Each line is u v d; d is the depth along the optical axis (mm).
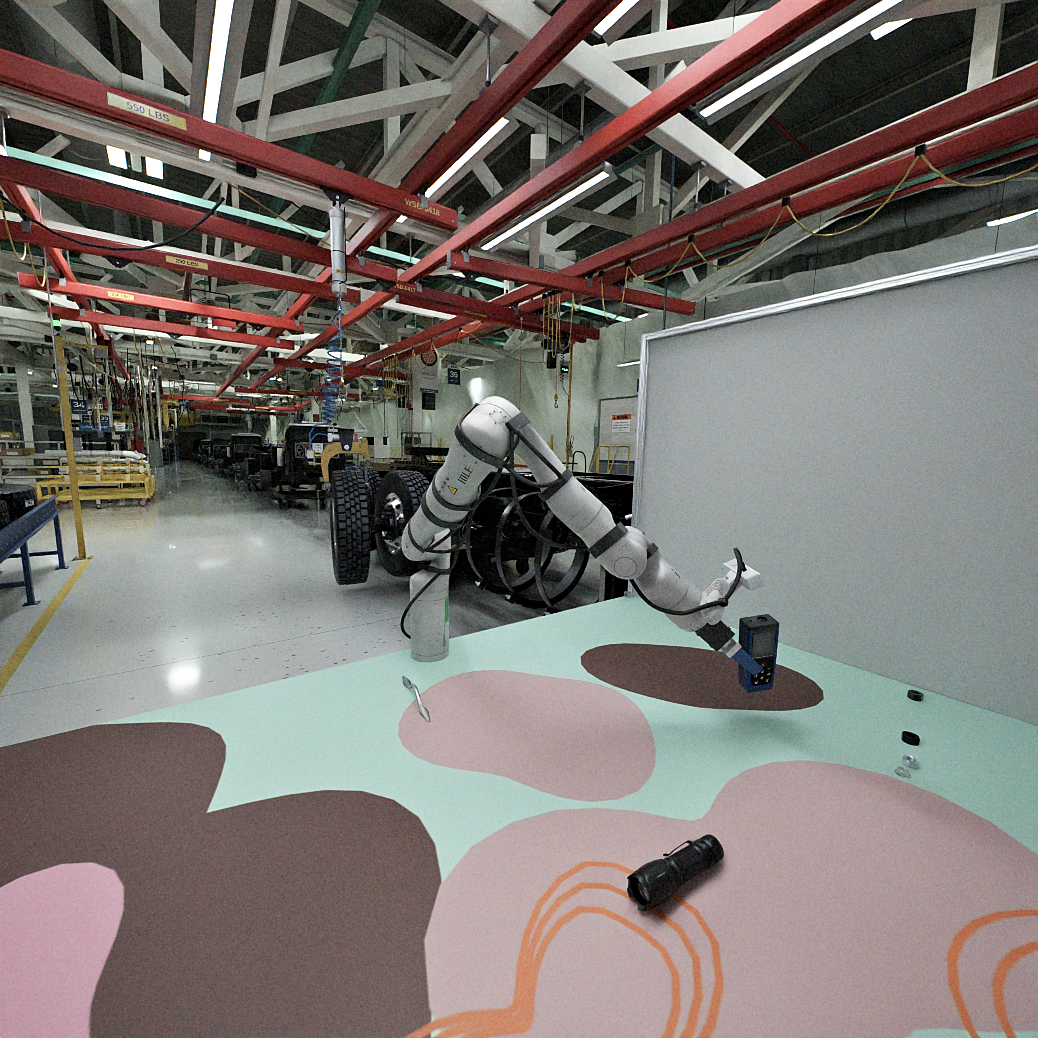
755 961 457
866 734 844
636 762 758
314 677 1017
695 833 616
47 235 4925
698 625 813
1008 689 907
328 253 5388
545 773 727
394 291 6332
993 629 920
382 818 630
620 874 553
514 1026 401
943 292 945
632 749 791
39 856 554
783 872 558
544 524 2378
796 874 556
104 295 6787
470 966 449
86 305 8056
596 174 4899
